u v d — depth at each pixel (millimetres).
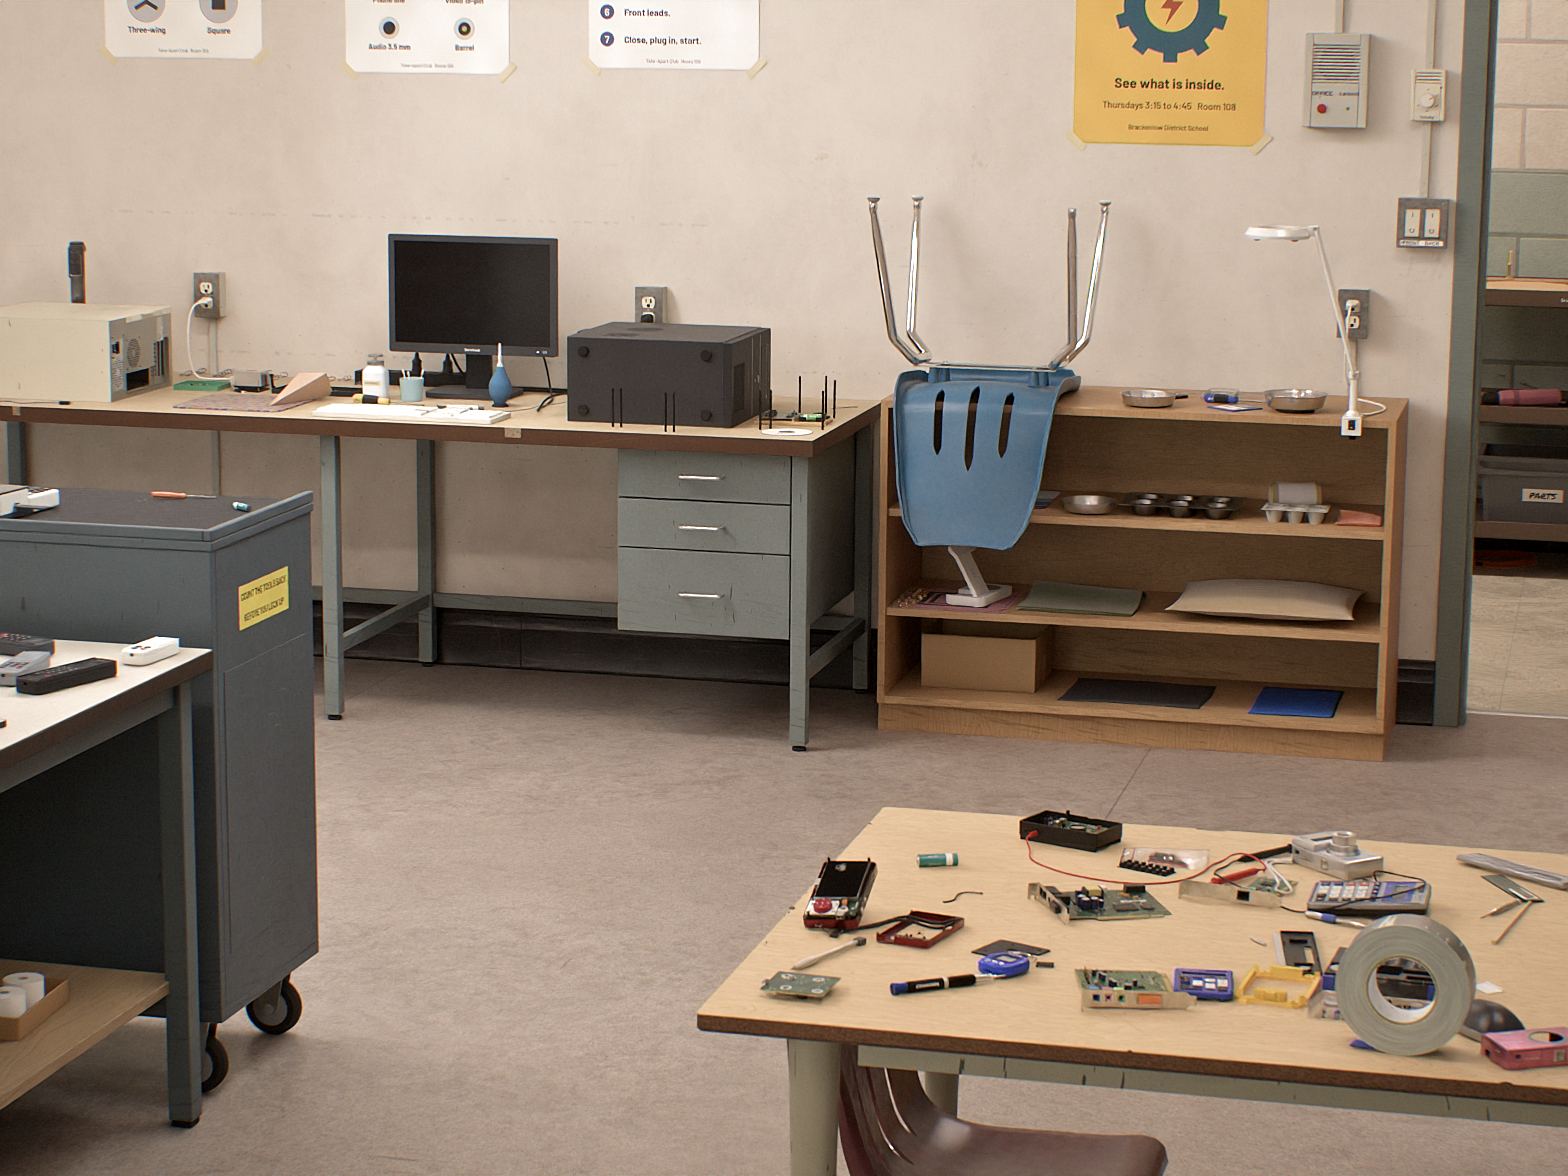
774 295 8299
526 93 8366
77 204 8724
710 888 6591
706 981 5985
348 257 8562
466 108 8412
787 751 7751
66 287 8774
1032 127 8065
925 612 7898
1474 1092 3255
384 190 8505
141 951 5301
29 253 8783
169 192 8653
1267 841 4144
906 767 7605
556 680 8500
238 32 8526
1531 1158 5118
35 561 5225
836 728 7990
